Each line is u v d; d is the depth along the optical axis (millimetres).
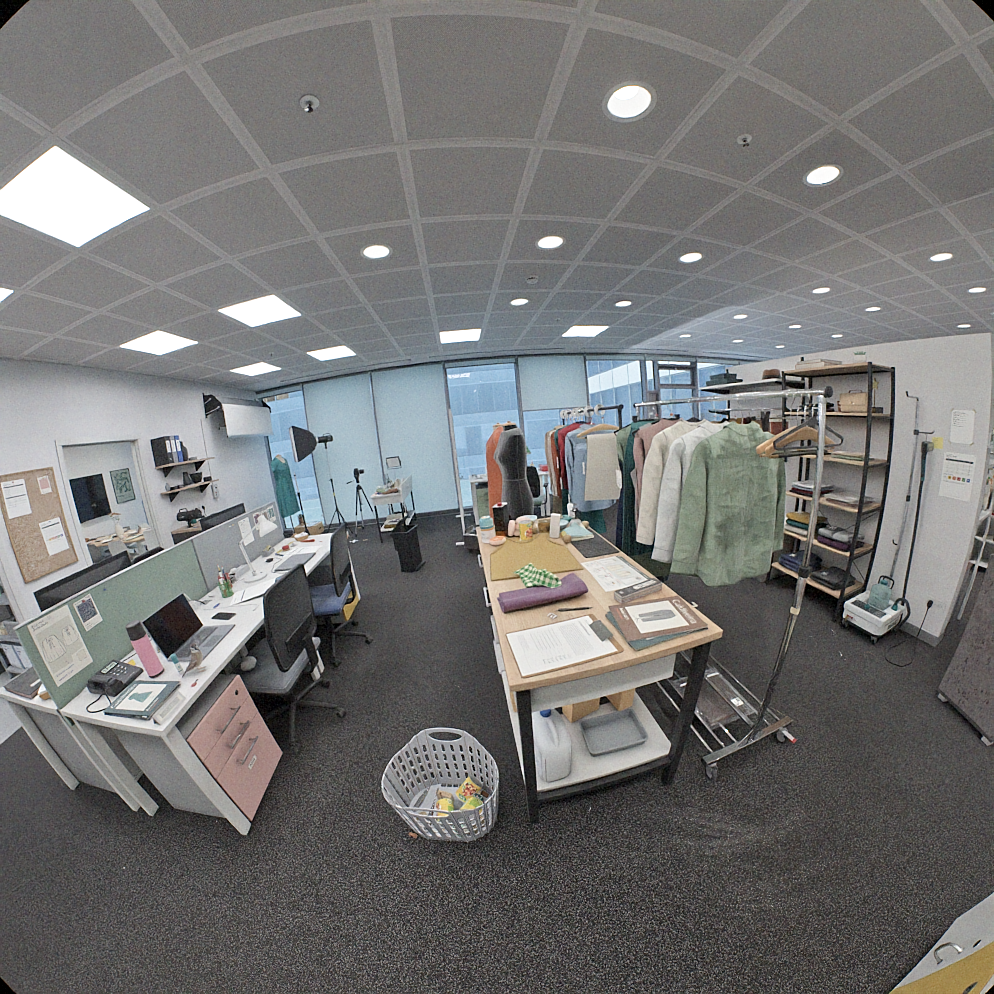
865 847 548
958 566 1121
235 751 1041
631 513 1853
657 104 759
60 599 862
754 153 904
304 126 742
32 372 1344
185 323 1975
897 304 2074
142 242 966
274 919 601
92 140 370
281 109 636
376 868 866
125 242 903
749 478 1168
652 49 526
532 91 747
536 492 4625
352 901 727
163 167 646
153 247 1040
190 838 806
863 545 1778
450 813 860
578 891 765
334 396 5496
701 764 1173
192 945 405
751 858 713
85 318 1270
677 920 594
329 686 1942
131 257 1021
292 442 5182
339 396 5510
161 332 1955
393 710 1748
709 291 2709
